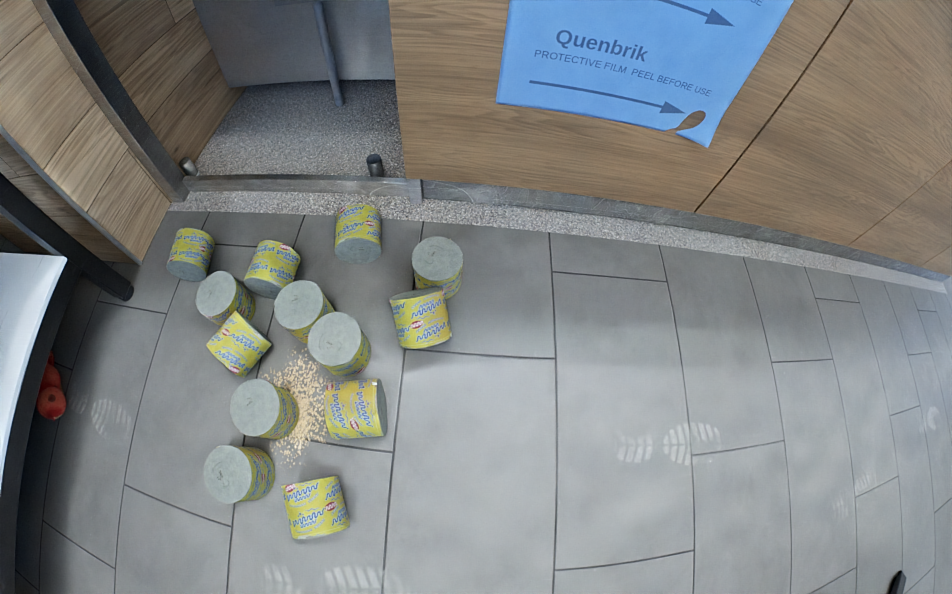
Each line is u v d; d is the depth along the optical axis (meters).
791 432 0.629
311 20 0.802
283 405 0.544
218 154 0.913
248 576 0.451
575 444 0.619
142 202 0.704
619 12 0.400
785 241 0.882
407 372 0.666
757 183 0.649
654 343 0.724
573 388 0.671
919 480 0.524
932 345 0.768
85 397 0.545
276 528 0.504
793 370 0.706
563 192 0.757
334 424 0.524
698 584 0.481
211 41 0.810
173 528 0.464
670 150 0.615
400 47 0.477
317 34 0.843
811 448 0.608
